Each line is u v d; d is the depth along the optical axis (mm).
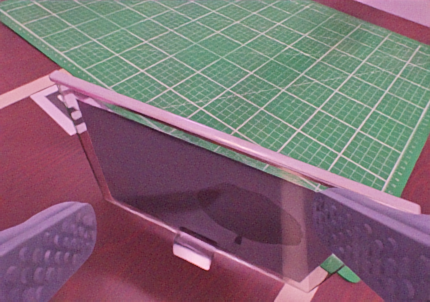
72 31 411
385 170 292
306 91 367
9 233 60
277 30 466
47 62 364
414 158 306
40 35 398
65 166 266
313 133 318
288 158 120
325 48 441
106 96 136
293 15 507
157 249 223
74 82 140
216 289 208
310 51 432
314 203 94
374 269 63
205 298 204
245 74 379
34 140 282
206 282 211
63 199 244
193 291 206
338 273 222
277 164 119
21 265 57
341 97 365
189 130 127
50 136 287
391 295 57
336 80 388
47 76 346
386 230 58
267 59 407
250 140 303
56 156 272
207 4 506
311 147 304
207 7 498
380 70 414
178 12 477
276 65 399
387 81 397
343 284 218
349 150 306
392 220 60
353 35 477
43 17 430
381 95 375
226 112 328
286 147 301
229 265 220
